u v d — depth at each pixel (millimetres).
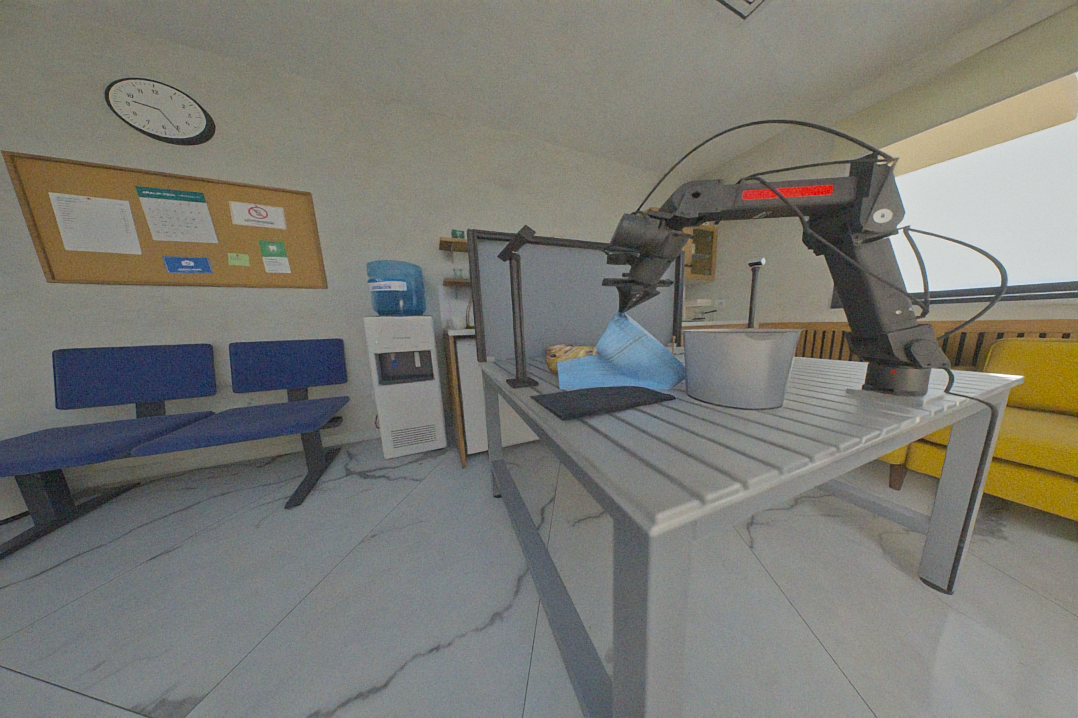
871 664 503
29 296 1040
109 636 583
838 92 1426
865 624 568
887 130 1300
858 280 391
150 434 920
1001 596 617
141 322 1165
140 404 1134
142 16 1002
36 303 1049
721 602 620
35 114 991
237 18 1017
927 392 410
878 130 1324
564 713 450
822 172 1563
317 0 968
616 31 1097
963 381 509
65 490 933
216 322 1259
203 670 520
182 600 658
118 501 1054
